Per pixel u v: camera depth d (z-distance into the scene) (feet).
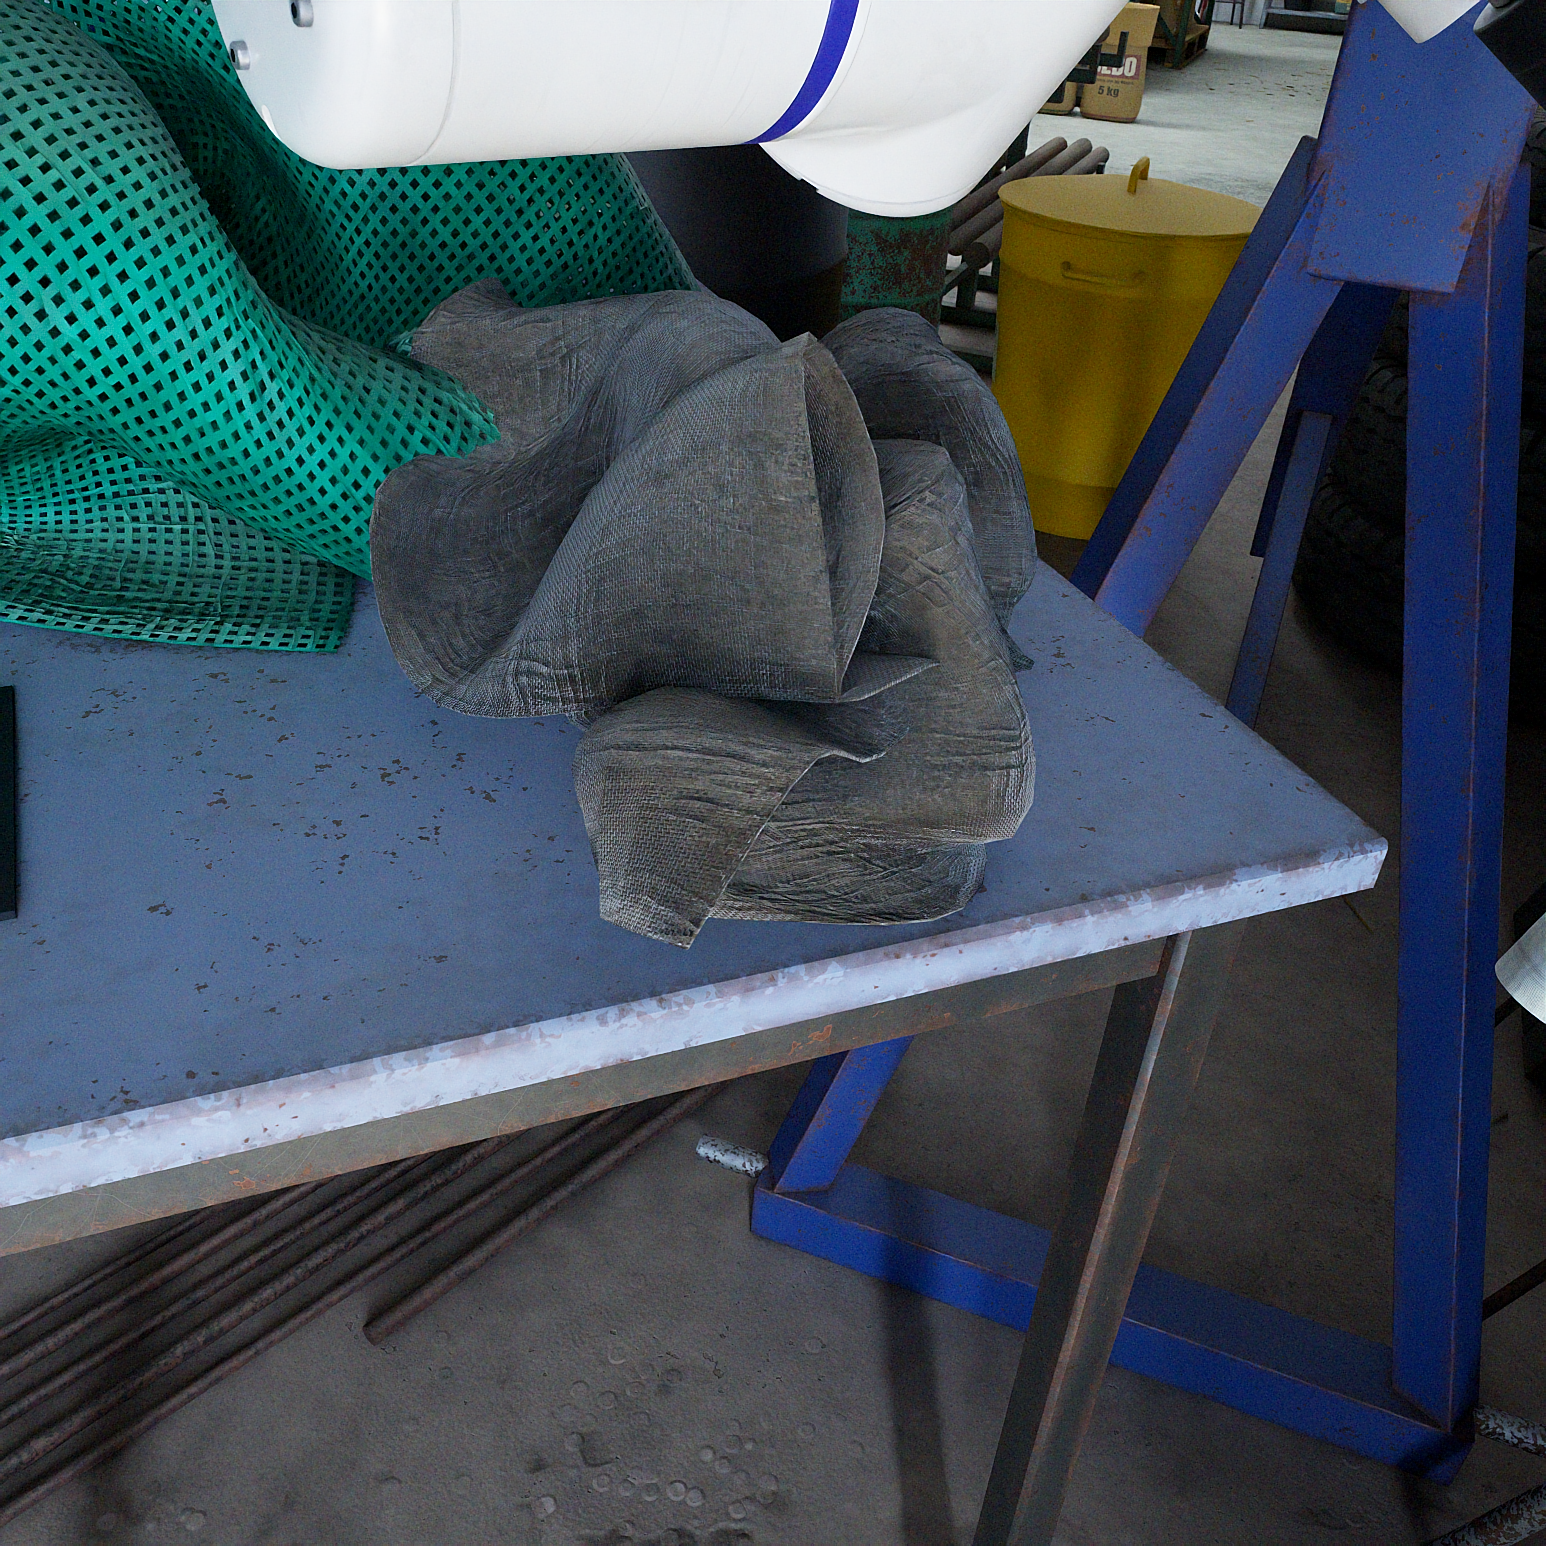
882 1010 1.527
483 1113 1.389
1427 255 2.475
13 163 1.818
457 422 1.721
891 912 1.301
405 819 1.460
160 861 1.379
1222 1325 3.535
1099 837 1.507
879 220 8.068
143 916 1.310
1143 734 1.691
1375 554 6.757
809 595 1.302
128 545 1.863
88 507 1.872
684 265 2.309
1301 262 2.548
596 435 1.734
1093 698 1.757
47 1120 1.102
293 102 1.002
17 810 1.434
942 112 1.276
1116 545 2.852
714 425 1.399
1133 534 2.816
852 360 1.695
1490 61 2.303
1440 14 1.020
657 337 1.587
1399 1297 3.309
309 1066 1.166
